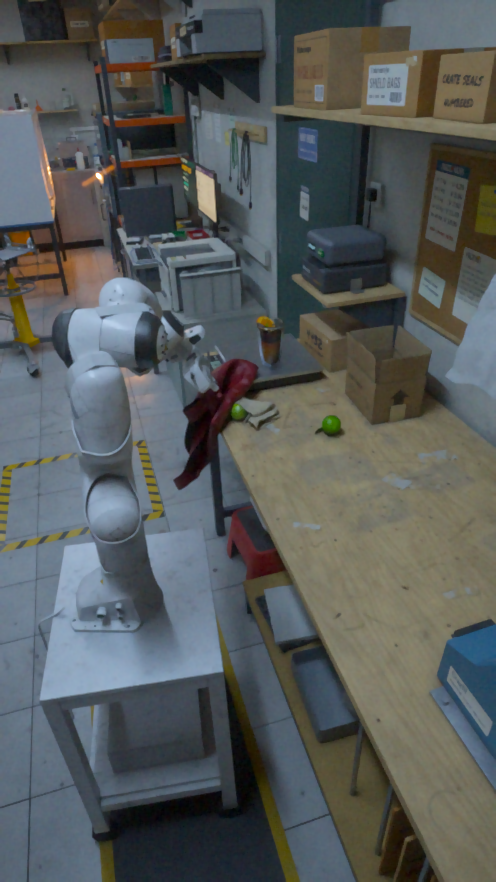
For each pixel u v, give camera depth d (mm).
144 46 3945
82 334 1014
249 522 2274
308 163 2349
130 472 1171
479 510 1296
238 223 3548
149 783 1443
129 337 1008
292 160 2508
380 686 937
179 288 3232
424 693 924
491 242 1380
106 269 6221
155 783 1442
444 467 1440
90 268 6282
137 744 1428
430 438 1555
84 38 6168
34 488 2893
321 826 1542
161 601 1335
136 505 1095
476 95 926
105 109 4895
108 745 1429
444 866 723
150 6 4563
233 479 2885
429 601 1082
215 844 1512
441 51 1044
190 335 1513
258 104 2795
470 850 737
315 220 2390
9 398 3741
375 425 1624
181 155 3983
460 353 1065
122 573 1218
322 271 1772
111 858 1495
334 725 1614
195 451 1841
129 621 1285
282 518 1302
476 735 856
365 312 1806
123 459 1089
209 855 1491
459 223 1482
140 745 1425
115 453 1043
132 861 1487
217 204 3294
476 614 1052
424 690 928
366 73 1193
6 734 1799
